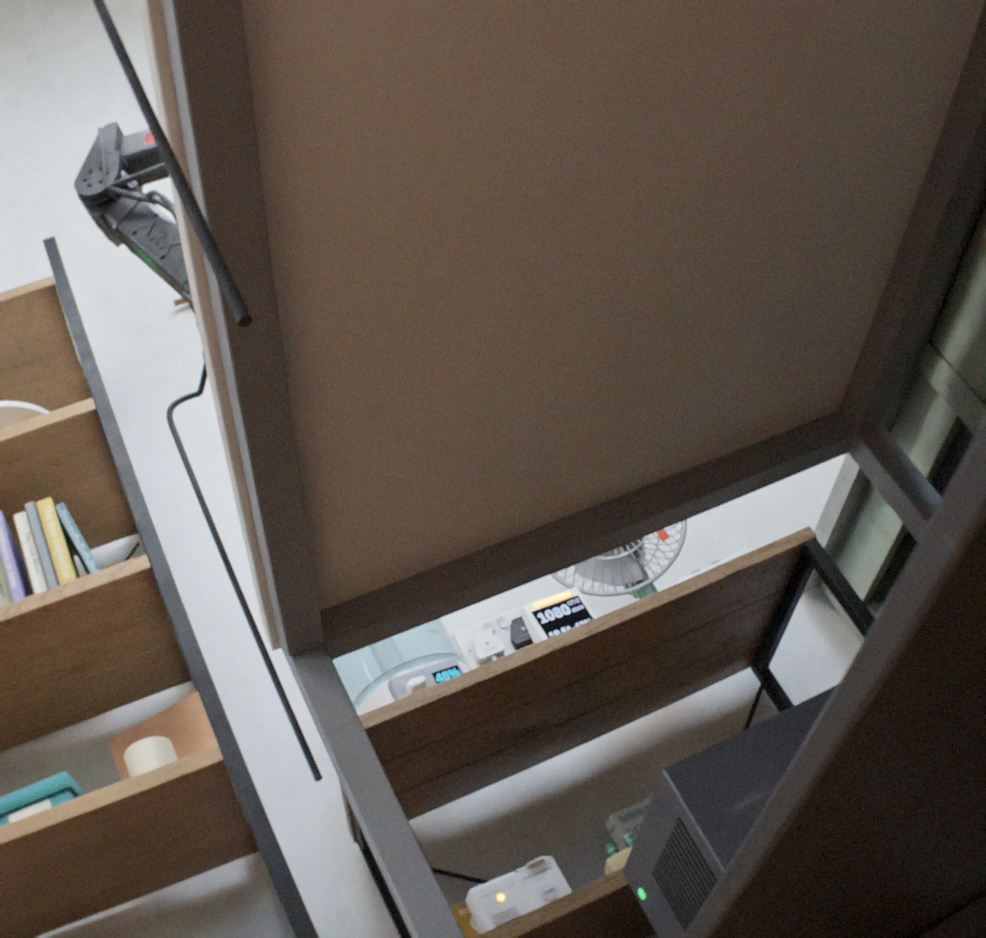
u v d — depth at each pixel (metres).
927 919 1.073
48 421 1.829
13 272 2.565
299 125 0.898
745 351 1.425
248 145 0.834
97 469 1.952
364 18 0.851
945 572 0.277
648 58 1.006
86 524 2.038
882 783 0.429
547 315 1.206
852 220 1.325
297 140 0.907
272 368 1.015
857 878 0.596
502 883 1.468
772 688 1.951
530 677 1.609
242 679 1.985
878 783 0.425
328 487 1.251
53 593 1.640
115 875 1.619
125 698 1.896
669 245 1.211
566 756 1.922
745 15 1.017
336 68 0.874
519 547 1.487
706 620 1.746
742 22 1.022
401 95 0.920
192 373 2.397
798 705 0.938
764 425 1.583
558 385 1.303
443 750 1.663
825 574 1.671
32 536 1.753
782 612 1.831
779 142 1.167
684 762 0.905
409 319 1.118
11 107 2.944
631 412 1.410
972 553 0.274
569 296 1.199
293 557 1.234
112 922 1.716
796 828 0.415
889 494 1.596
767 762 0.907
